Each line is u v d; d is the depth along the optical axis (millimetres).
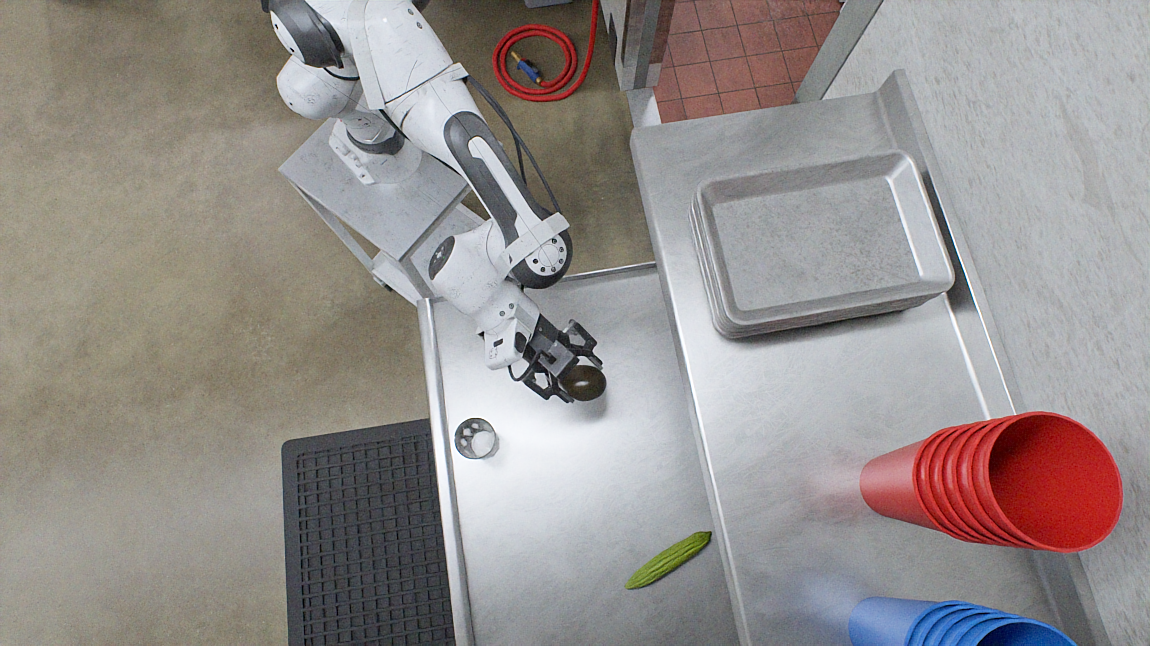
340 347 2204
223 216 2325
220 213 2328
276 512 2058
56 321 2214
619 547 1209
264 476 2087
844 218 664
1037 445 472
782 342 676
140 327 2213
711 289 646
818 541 624
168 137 2407
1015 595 613
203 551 2024
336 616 1970
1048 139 543
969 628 429
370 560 2014
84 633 1958
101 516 2048
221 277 2264
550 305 1332
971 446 445
